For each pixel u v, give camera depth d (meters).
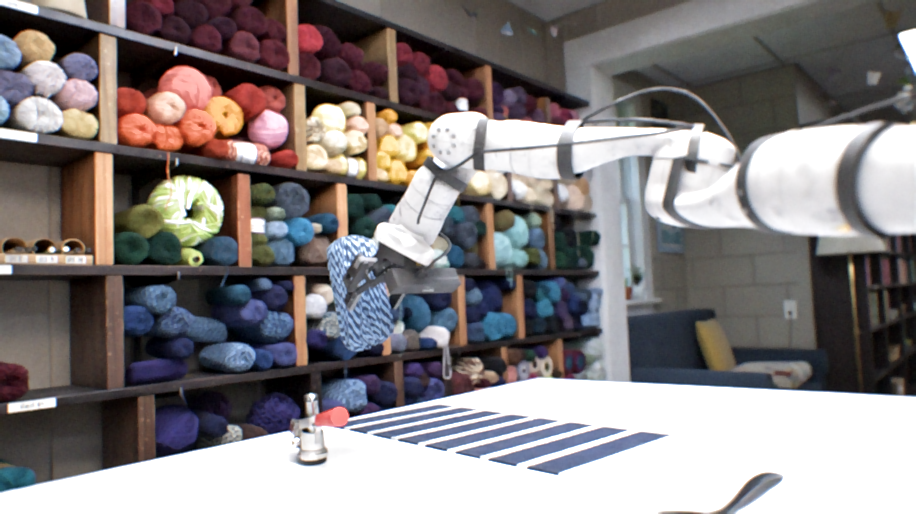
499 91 2.641
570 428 1.161
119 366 1.452
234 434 1.654
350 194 2.016
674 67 4.155
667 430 1.126
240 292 1.678
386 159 2.126
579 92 3.240
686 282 4.589
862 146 0.489
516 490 0.817
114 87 1.489
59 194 1.596
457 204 2.524
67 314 1.591
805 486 0.776
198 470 0.982
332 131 1.991
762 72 4.278
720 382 3.047
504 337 2.573
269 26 1.812
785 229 0.583
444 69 2.609
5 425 1.476
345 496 0.821
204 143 1.649
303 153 1.880
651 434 1.081
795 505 0.711
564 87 3.321
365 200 2.057
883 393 4.332
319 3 1.982
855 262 3.929
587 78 3.212
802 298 4.100
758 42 3.769
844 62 4.175
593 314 3.094
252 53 1.747
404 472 0.926
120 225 1.519
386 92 2.154
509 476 0.882
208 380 1.607
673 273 4.426
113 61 1.491
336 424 0.923
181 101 1.577
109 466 1.582
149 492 0.872
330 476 0.920
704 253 4.513
